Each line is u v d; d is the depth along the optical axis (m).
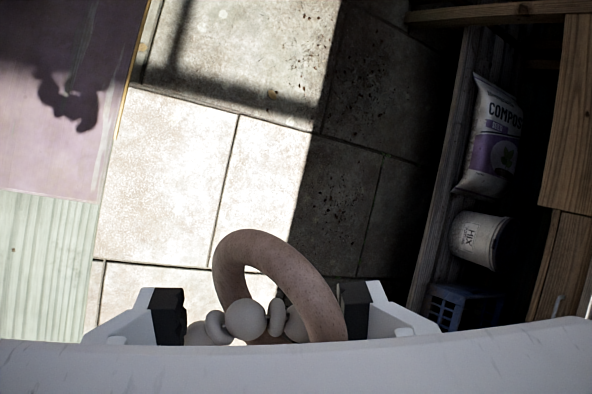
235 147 1.383
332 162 1.600
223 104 1.336
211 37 1.278
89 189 0.312
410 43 1.730
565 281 1.121
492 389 0.100
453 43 1.880
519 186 1.872
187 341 0.170
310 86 1.498
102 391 0.100
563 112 1.184
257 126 1.412
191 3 1.224
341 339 0.144
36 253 0.411
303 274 0.141
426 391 0.102
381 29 1.634
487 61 1.639
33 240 0.408
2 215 0.387
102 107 0.307
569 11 1.179
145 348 0.118
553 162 1.194
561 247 1.145
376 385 0.104
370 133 1.681
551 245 1.168
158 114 1.232
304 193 1.555
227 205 1.400
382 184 1.758
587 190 1.107
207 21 1.262
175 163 1.284
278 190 1.495
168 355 0.114
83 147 0.304
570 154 1.157
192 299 1.380
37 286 0.415
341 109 1.587
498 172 1.617
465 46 1.551
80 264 0.439
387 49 1.666
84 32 0.290
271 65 1.404
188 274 1.359
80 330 0.447
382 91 1.683
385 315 0.149
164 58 1.212
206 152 1.332
